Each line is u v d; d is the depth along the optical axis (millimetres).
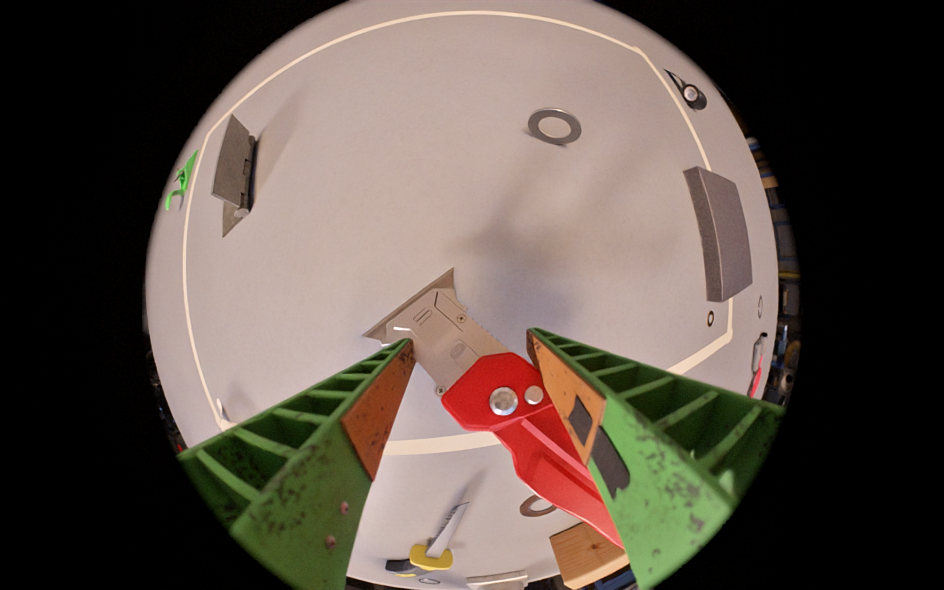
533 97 129
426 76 122
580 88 128
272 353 143
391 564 175
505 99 129
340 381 56
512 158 136
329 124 123
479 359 85
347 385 56
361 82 118
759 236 157
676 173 141
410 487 163
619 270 149
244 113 102
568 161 138
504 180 138
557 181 139
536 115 108
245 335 140
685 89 106
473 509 170
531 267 146
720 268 130
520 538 183
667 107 129
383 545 179
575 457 62
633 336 156
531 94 129
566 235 144
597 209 143
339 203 134
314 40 90
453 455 160
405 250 141
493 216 141
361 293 142
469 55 119
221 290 132
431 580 199
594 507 50
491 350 92
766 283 170
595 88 127
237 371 143
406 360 85
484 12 104
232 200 96
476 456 161
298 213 132
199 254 123
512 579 187
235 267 132
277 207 129
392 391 65
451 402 77
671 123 132
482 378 80
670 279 152
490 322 148
